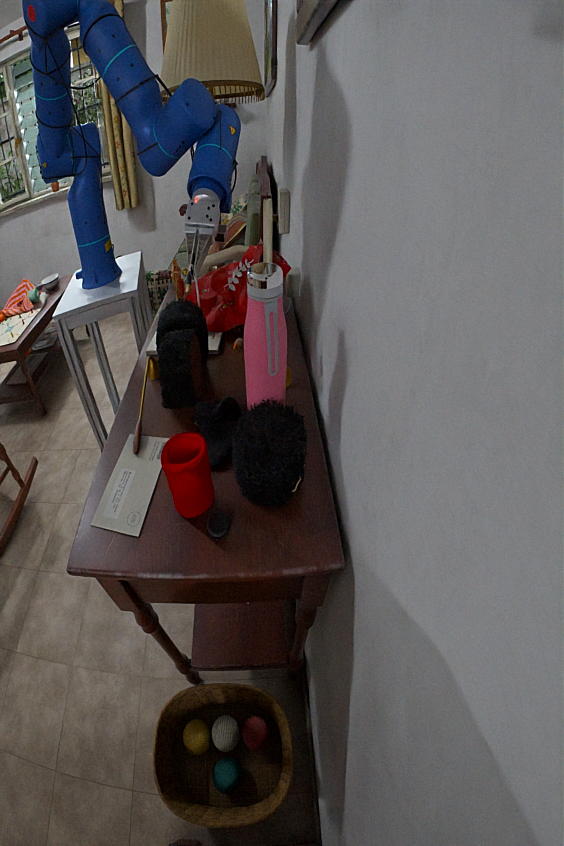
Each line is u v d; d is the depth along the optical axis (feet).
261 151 7.504
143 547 1.279
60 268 8.523
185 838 1.935
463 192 0.460
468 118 0.403
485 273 0.435
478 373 0.479
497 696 0.382
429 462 0.665
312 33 1.283
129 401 1.904
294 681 2.943
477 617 0.466
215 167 1.792
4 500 4.154
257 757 2.455
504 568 0.406
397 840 0.649
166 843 1.882
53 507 4.171
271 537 1.335
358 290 1.113
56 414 5.547
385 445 0.929
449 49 0.400
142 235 8.442
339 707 1.476
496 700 0.383
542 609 0.316
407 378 0.765
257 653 2.538
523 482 0.373
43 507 4.153
